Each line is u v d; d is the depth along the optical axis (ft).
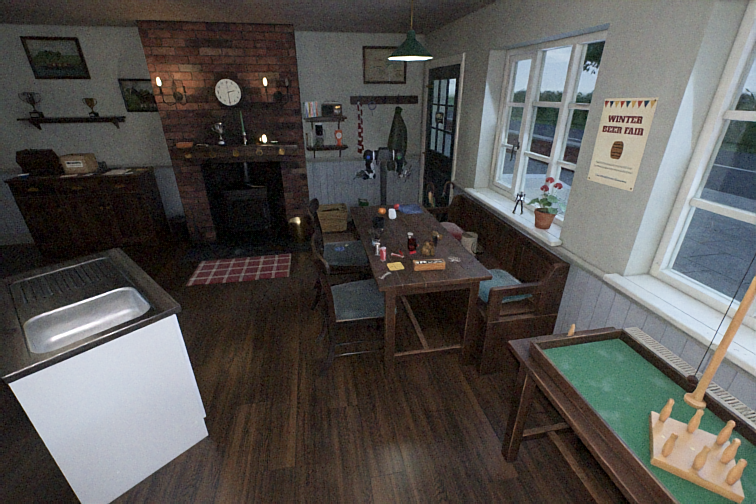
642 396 4.164
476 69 10.106
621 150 5.591
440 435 6.333
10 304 5.328
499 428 6.460
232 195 13.777
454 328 9.171
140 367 5.102
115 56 12.441
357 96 14.447
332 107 14.127
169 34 11.310
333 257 9.456
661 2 4.788
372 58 14.016
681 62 4.597
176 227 14.308
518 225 8.505
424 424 6.542
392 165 15.715
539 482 5.570
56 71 12.266
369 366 7.920
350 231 15.495
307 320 9.511
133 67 12.671
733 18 4.293
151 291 5.660
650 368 4.581
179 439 5.924
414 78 14.640
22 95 12.397
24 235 14.237
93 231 13.375
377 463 5.862
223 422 6.596
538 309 7.168
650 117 5.072
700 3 4.323
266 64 12.183
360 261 9.366
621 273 5.784
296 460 5.914
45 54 12.018
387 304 6.784
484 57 9.603
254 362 8.048
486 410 6.823
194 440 6.158
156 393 5.394
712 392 4.273
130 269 6.360
